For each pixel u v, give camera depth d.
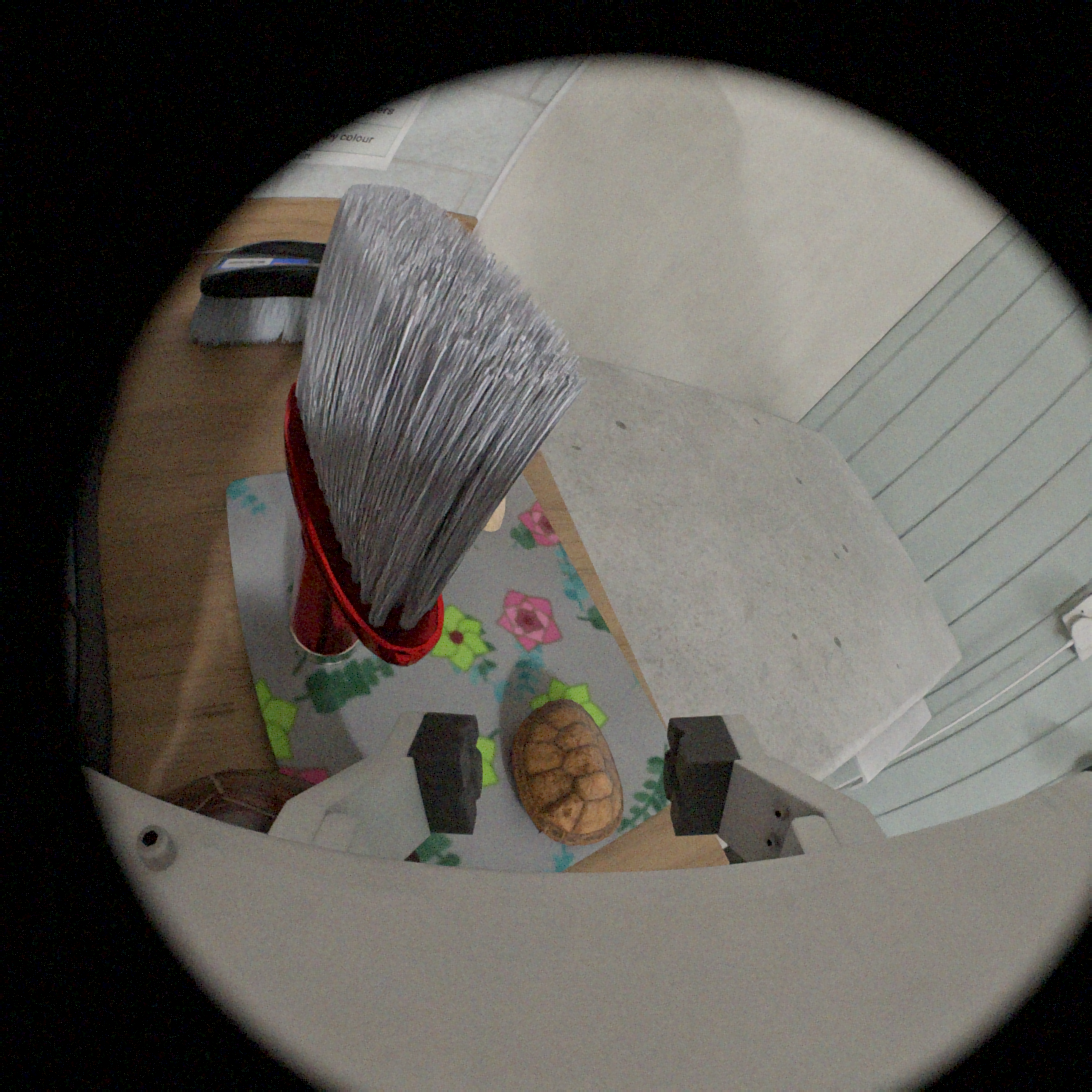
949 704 0.811
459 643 0.210
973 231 0.538
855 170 0.420
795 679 0.419
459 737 0.085
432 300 0.061
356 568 0.104
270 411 0.213
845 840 0.061
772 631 0.436
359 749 0.164
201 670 0.142
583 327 0.596
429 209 0.084
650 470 0.466
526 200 0.389
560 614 0.248
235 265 0.182
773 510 0.565
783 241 0.542
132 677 0.120
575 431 0.436
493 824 0.177
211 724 0.136
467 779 0.084
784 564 0.511
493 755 0.193
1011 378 0.620
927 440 0.789
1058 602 0.622
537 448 0.075
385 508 0.082
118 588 0.127
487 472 0.073
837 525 0.663
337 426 0.083
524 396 0.062
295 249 0.211
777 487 0.609
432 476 0.071
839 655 0.482
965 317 0.657
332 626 0.154
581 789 0.180
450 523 0.080
